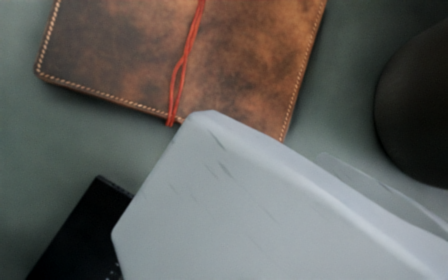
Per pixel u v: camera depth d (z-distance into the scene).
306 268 0.107
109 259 0.346
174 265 0.128
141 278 0.136
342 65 0.411
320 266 0.105
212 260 0.120
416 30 0.425
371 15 0.416
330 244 0.104
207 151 0.126
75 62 0.343
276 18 0.375
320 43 0.407
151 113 0.355
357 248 0.102
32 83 0.359
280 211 0.109
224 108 0.366
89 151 0.367
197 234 0.124
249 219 0.114
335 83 0.410
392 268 0.099
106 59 0.348
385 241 0.100
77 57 0.344
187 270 0.125
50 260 0.338
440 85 0.299
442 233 0.153
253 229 0.113
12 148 0.356
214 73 0.364
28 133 0.358
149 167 0.376
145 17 0.354
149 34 0.354
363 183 0.181
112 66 0.349
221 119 0.137
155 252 0.134
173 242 0.129
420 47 0.351
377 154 0.418
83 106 0.366
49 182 0.361
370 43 0.416
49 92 0.361
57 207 0.362
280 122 0.376
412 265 0.098
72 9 0.343
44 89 0.361
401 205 0.169
